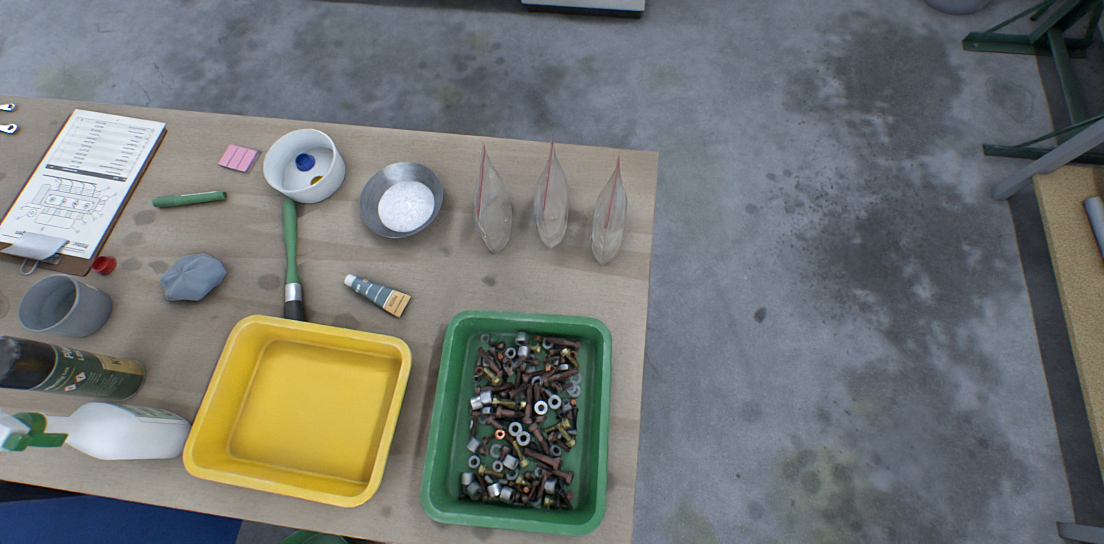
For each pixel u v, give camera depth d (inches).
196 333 32.77
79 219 36.08
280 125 38.48
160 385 31.64
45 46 87.60
